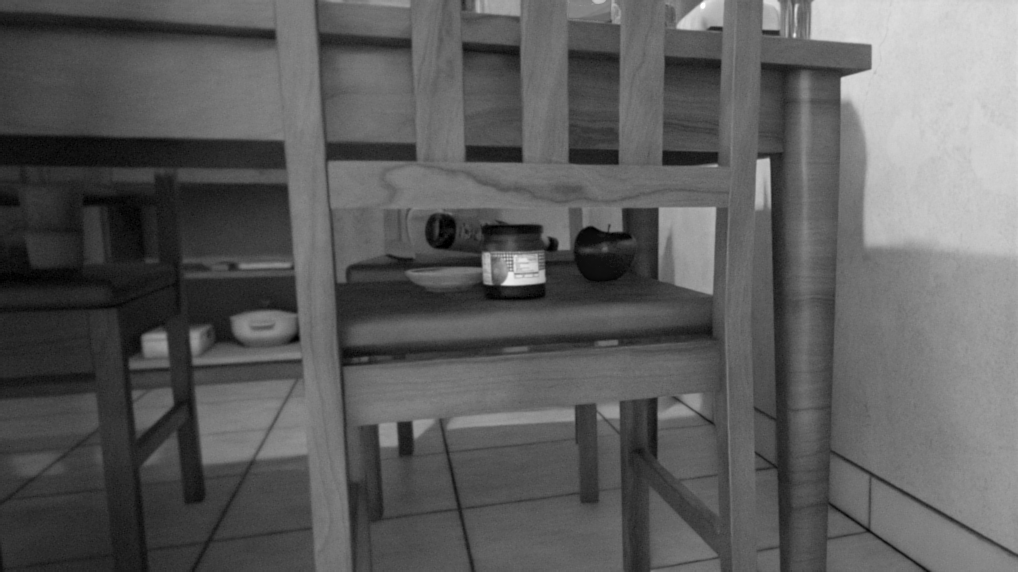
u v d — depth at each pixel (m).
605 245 1.108
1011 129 1.099
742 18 0.835
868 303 1.456
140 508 1.266
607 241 1.110
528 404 0.839
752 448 0.919
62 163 1.392
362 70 0.853
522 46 0.760
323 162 0.717
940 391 1.274
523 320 0.859
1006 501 1.146
